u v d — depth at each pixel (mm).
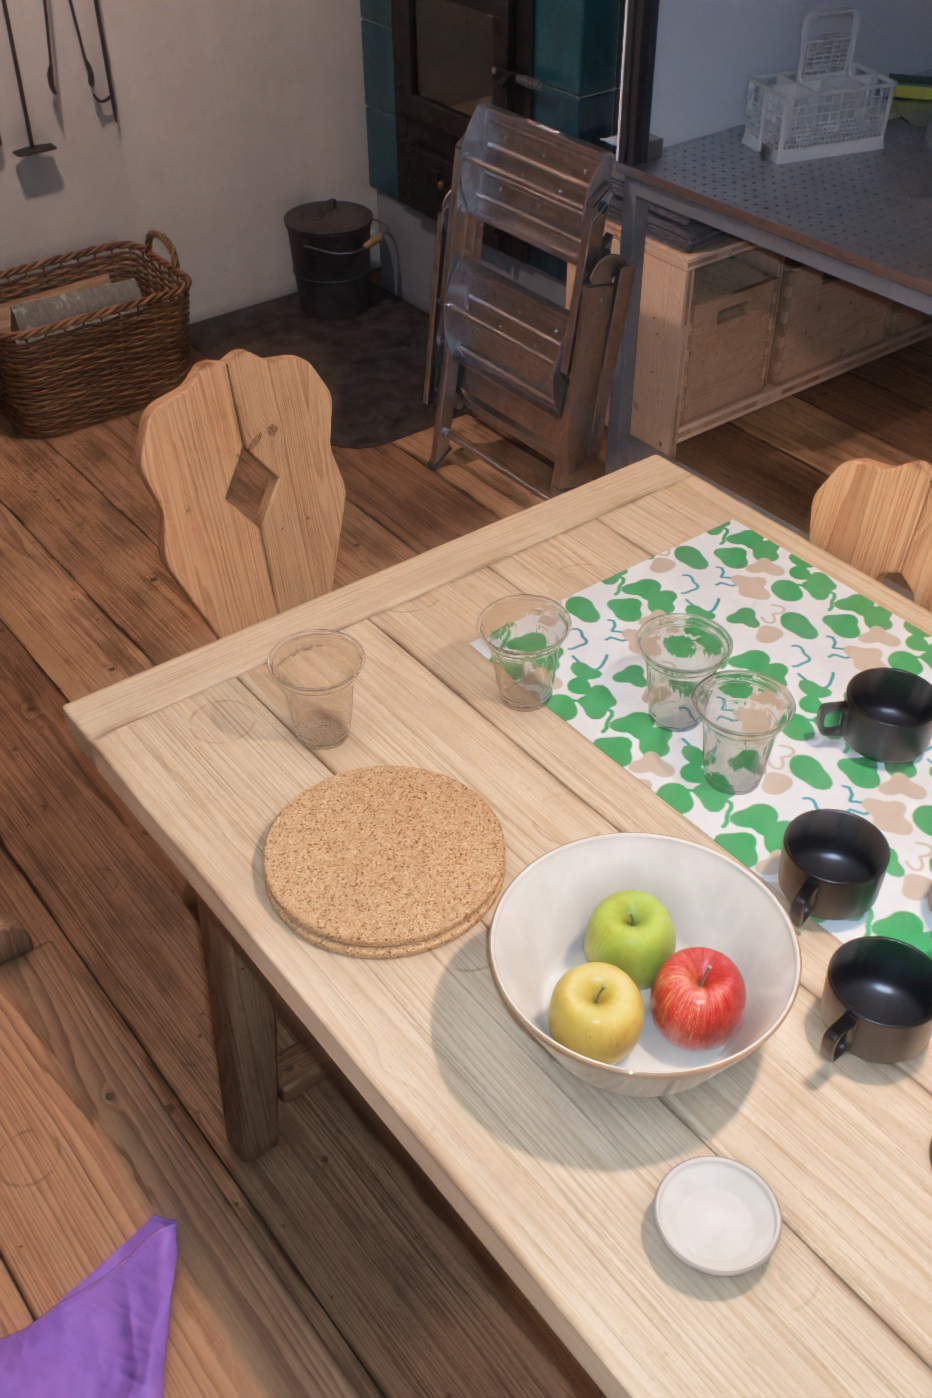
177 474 1778
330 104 3803
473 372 3126
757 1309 934
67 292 3523
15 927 1545
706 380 3234
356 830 1259
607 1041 1034
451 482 3223
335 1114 1924
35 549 3020
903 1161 1019
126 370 3405
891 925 1191
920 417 3445
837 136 2583
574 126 3112
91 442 3381
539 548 1647
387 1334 1686
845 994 1121
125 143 3506
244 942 1216
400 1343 1677
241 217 3815
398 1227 1793
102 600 2870
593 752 1367
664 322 3100
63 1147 1370
